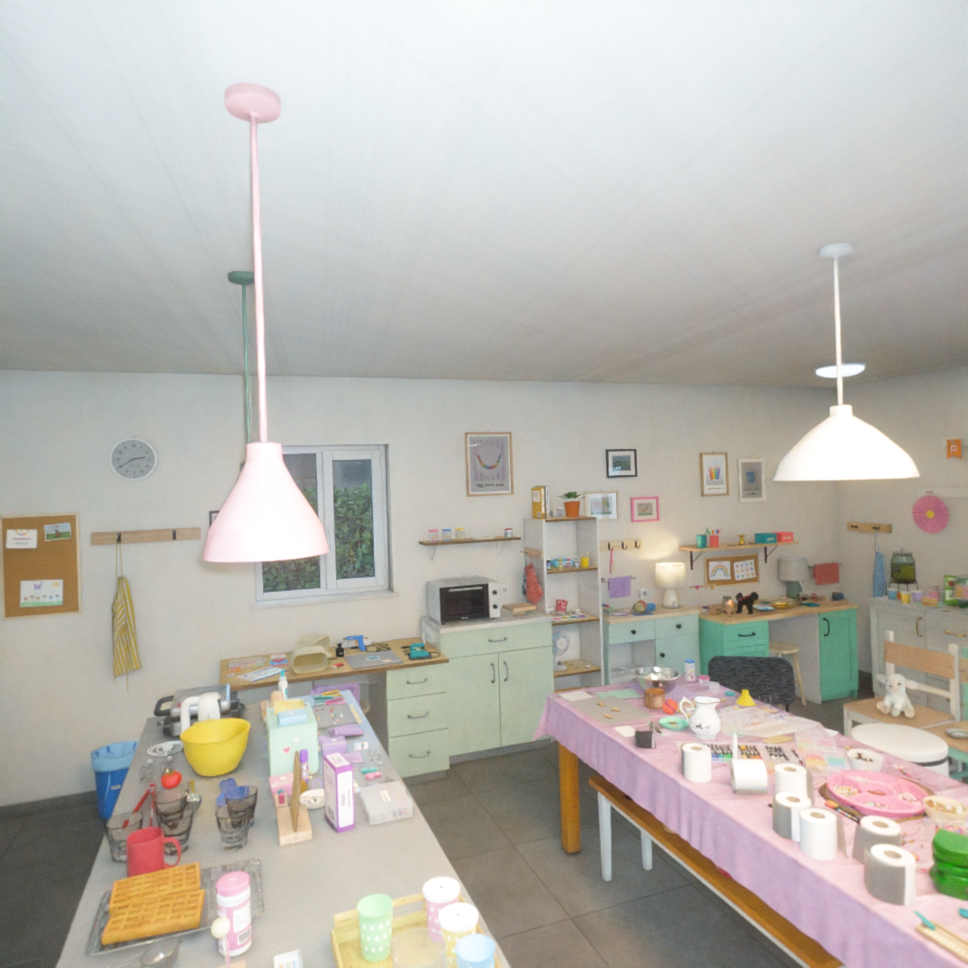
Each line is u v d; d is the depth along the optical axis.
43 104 1.241
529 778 4.117
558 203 1.767
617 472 5.232
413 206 1.756
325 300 2.625
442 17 1.043
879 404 5.606
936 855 1.709
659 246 2.128
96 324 2.883
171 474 4.156
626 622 4.883
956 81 1.264
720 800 2.220
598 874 3.103
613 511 5.218
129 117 1.294
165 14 1.017
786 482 5.825
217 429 4.251
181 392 4.182
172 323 2.909
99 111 1.270
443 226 1.901
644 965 2.519
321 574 4.573
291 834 1.742
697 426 5.512
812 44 1.140
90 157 1.443
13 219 1.755
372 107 1.287
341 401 4.520
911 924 1.590
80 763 3.969
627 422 5.284
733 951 2.577
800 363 4.584
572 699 3.247
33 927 2.857
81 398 3.994
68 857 3.396
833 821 1.874
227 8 1.008
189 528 4.170
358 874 1.595
